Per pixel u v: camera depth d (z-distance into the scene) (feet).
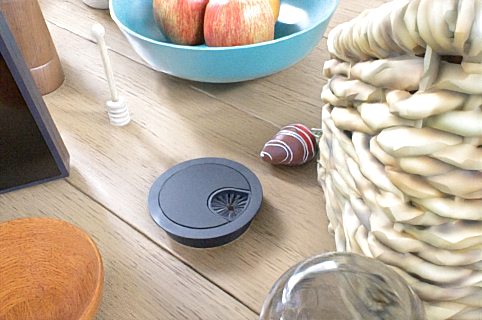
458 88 0.666
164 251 1.433
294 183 1.607
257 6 1.804
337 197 1.255
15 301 1.299
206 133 1.803
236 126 1.825
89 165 1.705
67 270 1.313
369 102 0.947
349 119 1.071
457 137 0.732
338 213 1.275
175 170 1.566
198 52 1.683
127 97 1.982
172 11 1.922
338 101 1.200
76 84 2.061
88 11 2.531
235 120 1.851
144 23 2.138
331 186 1.329
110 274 1.384
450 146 0.737
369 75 0.849
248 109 1.897
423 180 0.810
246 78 1.811
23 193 1.622
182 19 1.933
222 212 1.454
